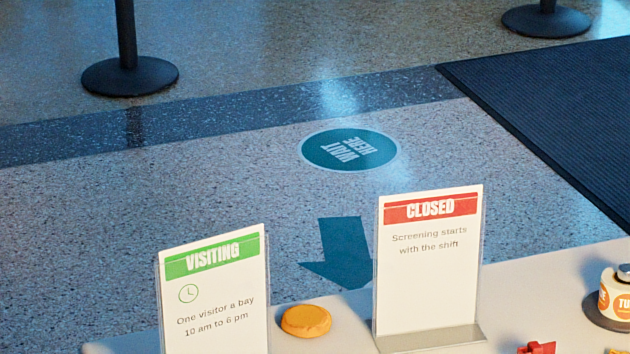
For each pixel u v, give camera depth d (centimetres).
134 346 173.1
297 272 328.6
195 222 351.8
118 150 391.3
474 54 457.5
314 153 388.6
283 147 392.4
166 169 380.0
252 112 415.1
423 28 480.4
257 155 387.7
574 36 472.2
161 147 393.0
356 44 466.6
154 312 312.8
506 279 187.4
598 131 399.2
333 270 329.3
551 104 417.3
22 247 340.6
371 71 444.4
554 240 342.0
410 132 401.2
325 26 482.9
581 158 382.9
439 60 452.8
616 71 441.1
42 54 460.1
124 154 388.9
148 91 426.9
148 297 318.7
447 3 504.2
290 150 390.6
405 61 452.2
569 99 420.7
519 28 474.4
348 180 373.1
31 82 437.9
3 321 309.8
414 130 402.5
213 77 440.7
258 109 417.2
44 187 370.5
